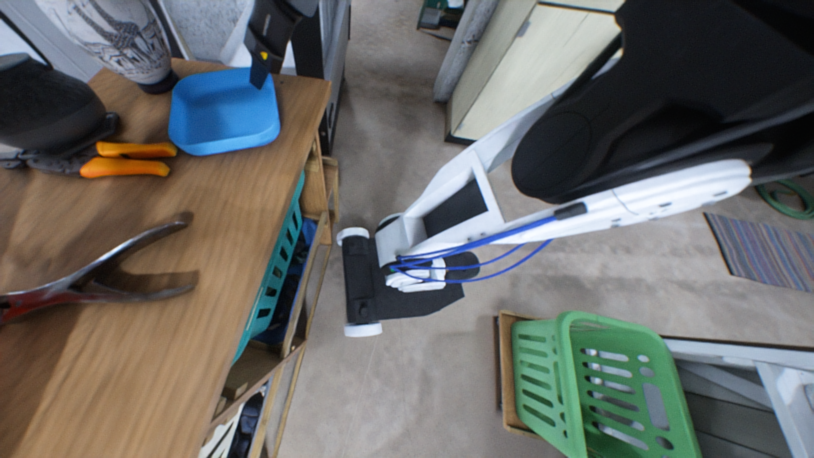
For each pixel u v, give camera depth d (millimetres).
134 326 200
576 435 561
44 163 252
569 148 179
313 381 914
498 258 365
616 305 1045
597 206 170
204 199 252
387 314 856
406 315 855
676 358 795
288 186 260
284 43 248
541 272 1102
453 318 1014
